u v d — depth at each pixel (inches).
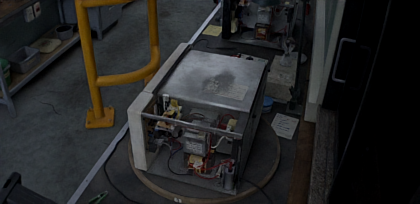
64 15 159.72
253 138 47.80
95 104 108.55
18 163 95.92
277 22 80.02
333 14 54.10
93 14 154.48
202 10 189.68
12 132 106.70
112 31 167.04
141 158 44.28
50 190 88.84
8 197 24.93
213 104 42.59
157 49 119.63
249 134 43.40
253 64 49.99
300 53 55.25
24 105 118.52
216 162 47.21
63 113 115.57
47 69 138.36
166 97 43.43
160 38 161.26
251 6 79.81
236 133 37.68
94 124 109.58
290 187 47.08
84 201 44.04
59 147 102.34
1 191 27.34
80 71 137.29
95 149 102.36
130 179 47.52
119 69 138.83
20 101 120.37
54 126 110.02
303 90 65.86
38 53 127.53
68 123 111.48
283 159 51.21
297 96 58.74
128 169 49.00
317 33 76.57
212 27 87.27
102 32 163.03
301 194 46.05
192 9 190.58
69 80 131.94
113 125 111.42
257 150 50.10
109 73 136.33
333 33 47.55
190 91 44.26
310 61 75.27
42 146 102.29
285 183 47.46
